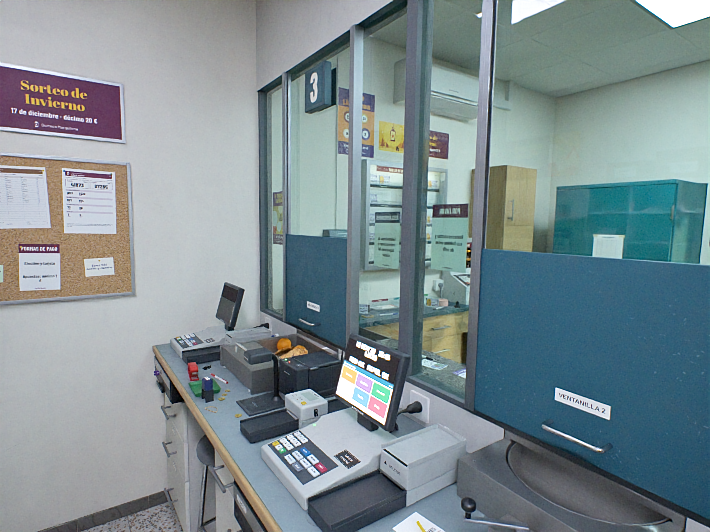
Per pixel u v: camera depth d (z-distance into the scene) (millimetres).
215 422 1369
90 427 2068
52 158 1866
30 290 1871
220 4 2223
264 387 1612
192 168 2222
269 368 1617
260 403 1498
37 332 1910
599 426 893
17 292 1845
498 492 918
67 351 1983
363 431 1176
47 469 1983
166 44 2096
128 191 2047
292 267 2090
